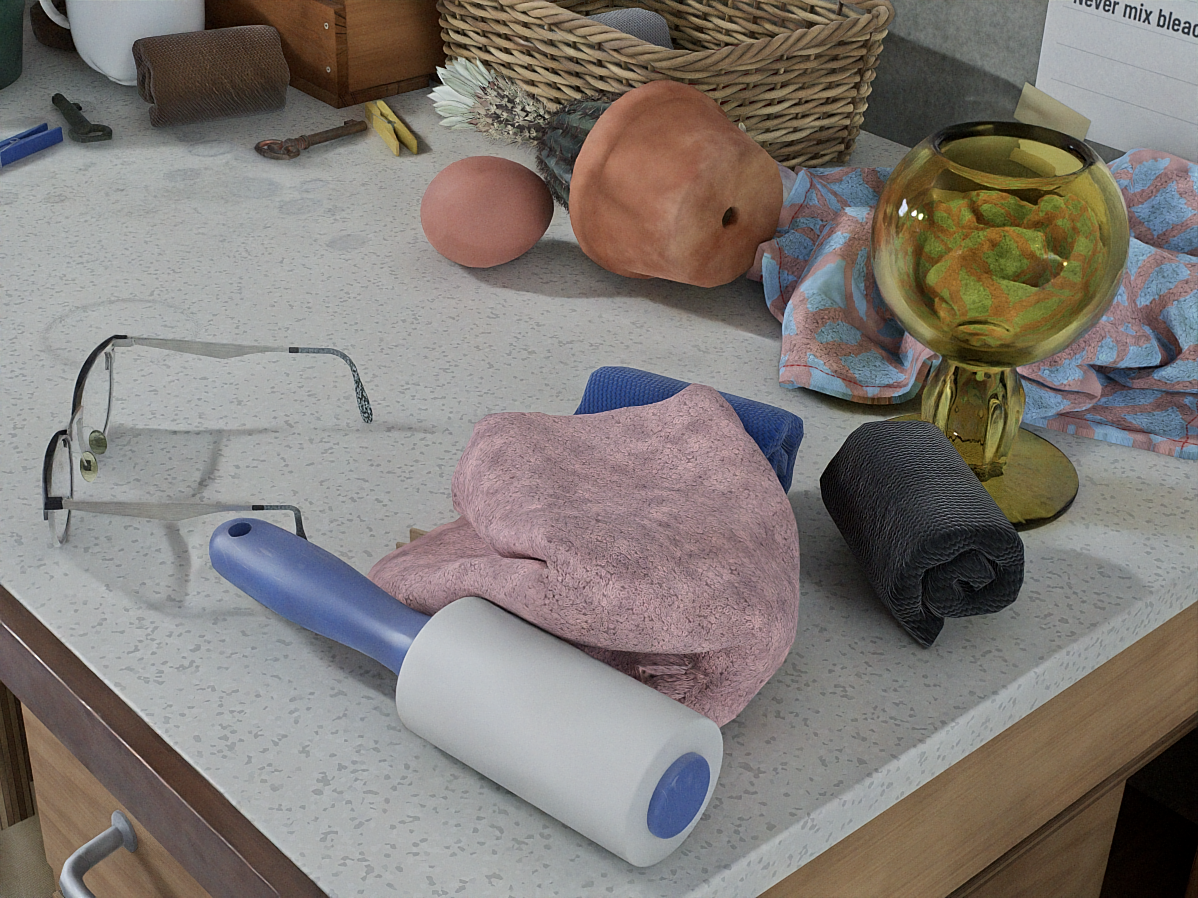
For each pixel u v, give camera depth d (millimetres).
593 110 956
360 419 829
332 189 1063
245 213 1029
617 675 590
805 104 1060
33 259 968
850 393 847
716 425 702
